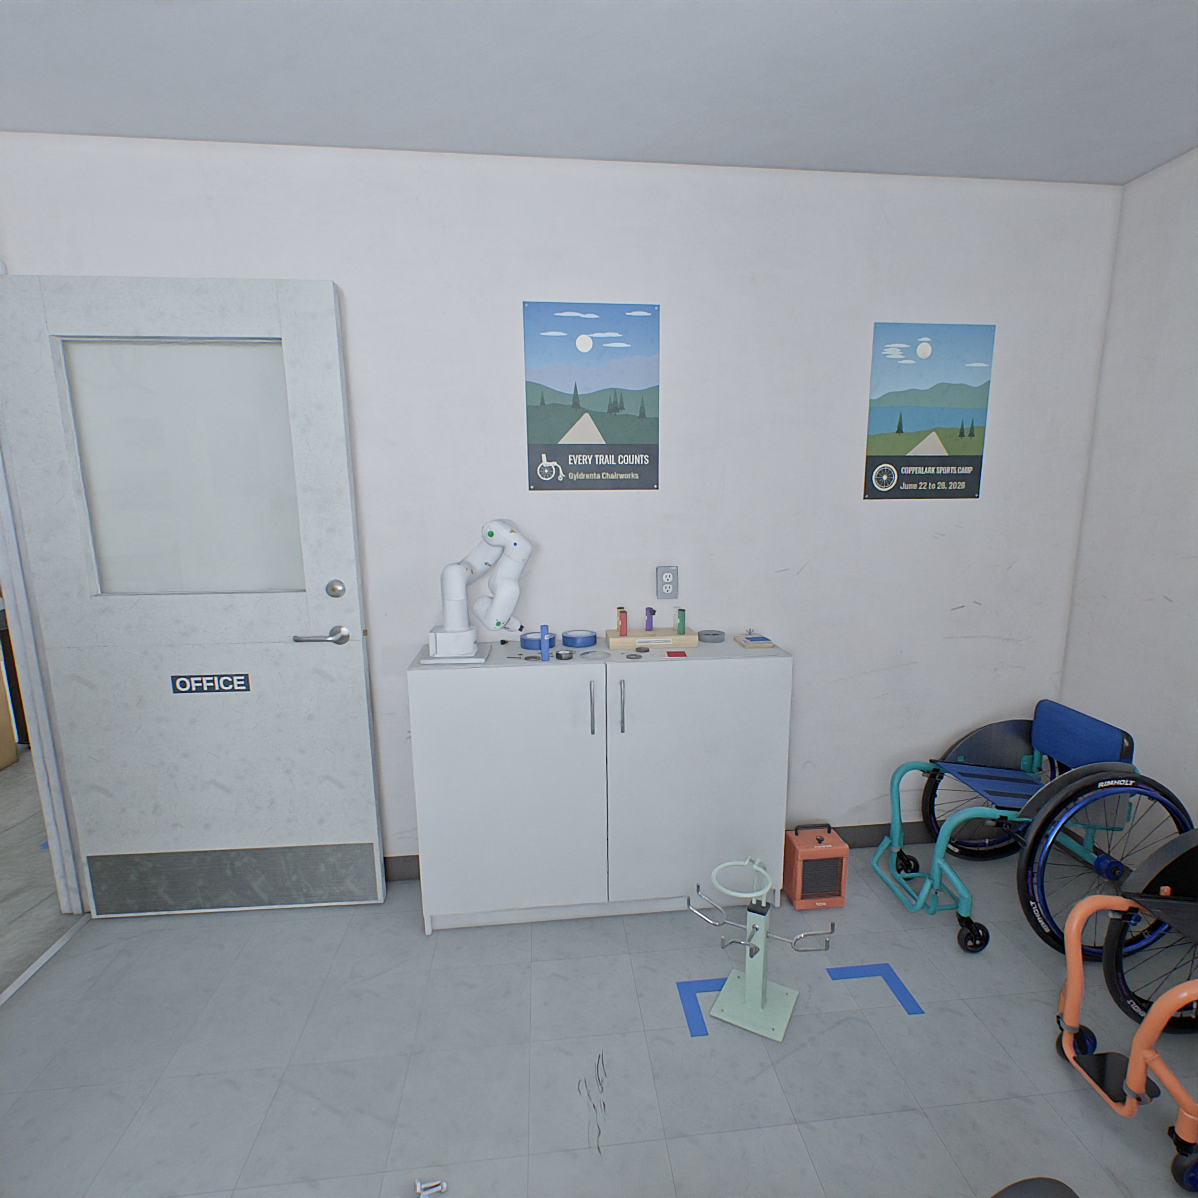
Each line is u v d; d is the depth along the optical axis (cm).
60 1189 139.5
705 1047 173.8
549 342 218.9
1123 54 160.4
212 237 202.4
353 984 196.7
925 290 230.0
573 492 229.2
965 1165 143.2
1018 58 161.6
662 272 219.1
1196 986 130.4
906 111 184.2
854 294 227.5
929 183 223.5
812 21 148.3
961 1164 143.4
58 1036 178.6
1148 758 227.5
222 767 220.3
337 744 222.0
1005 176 223.5
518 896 217.3
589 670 205.6
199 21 147.0
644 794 215.6
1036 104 181.3
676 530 235.9
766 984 187.8
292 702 218.1
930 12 145.7
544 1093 160.9
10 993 193.8
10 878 251.8
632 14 145.7
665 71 165.8
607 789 214.3
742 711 214.1
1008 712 265.1
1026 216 229.2
